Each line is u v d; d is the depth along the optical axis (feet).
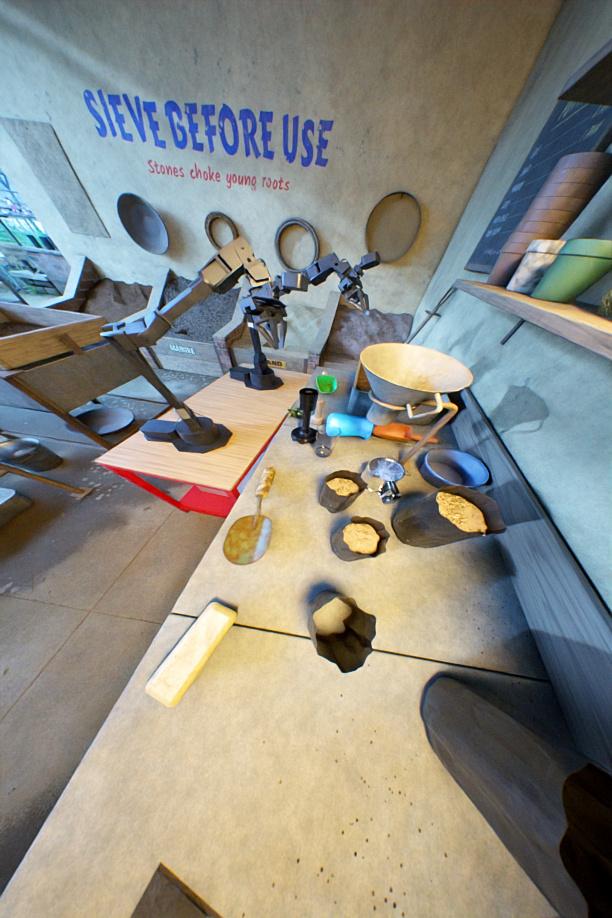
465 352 3.258
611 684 0.958
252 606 1.273
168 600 3.114
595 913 0.559
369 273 6.614
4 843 1.825
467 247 4.390
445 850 0.802
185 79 4.364
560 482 1.478
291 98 4.368
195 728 0.942
